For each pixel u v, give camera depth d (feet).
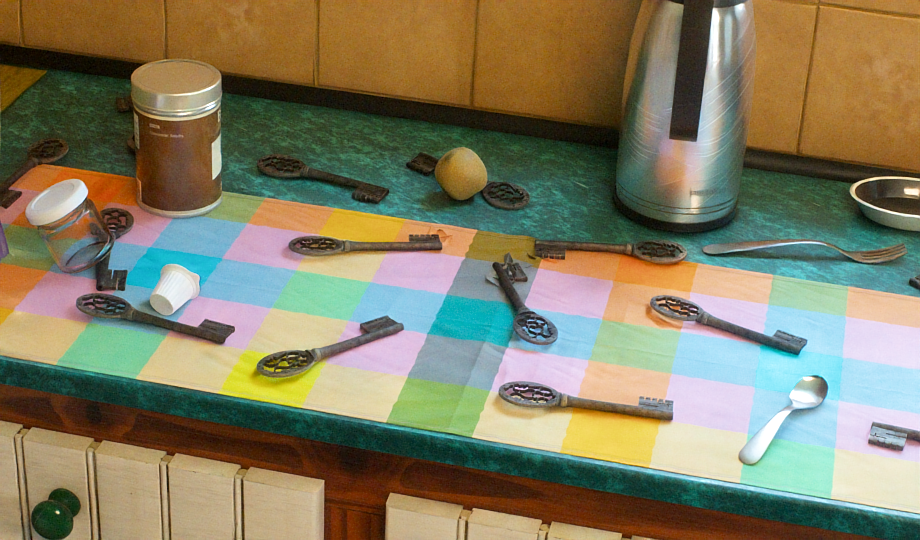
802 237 5.641
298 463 4.832
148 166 5.470
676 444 4.599
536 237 5.549
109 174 5.772
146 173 5.488
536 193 5.813
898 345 5.086
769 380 4.887
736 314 5.193
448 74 6.208
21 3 6.456
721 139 5.474
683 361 4.952
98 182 5.718
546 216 5.675
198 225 5.500
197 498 4.879
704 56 5.168
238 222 5.530
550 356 4.941
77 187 5.100
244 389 4.719
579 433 4.621
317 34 6.254
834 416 4.749
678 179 5.520
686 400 4.782
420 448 4.594
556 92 6.148
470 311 5.130
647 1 5.411
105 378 4.736
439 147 6.078
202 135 5.432
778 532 4.588
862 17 5.778
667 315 5.120
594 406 4.697
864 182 5.849
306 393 4.718
